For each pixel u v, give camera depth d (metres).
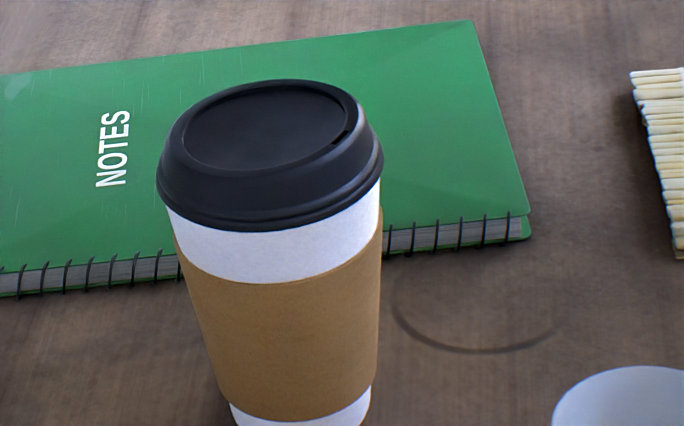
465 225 0.609
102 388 0.575
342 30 0.766
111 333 0.600
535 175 0.646
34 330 0.608
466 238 0.612
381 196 0.628
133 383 0.575
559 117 0.679
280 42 0.740
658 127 0.639
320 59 0.722
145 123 0.697
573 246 0.605
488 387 0.547
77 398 0.572
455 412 0.540
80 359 0.590
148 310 0.608
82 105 0.717
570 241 0.608
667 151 0.627
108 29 0.800
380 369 0.563
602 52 0.717
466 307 0.584
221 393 0.564
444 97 0.681
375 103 0.685
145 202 0.647
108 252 0.622
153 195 0.650
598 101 0.685
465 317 0.579
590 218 0.618
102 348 0.593
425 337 0.572
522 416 0.534
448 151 0.647
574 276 0.590
